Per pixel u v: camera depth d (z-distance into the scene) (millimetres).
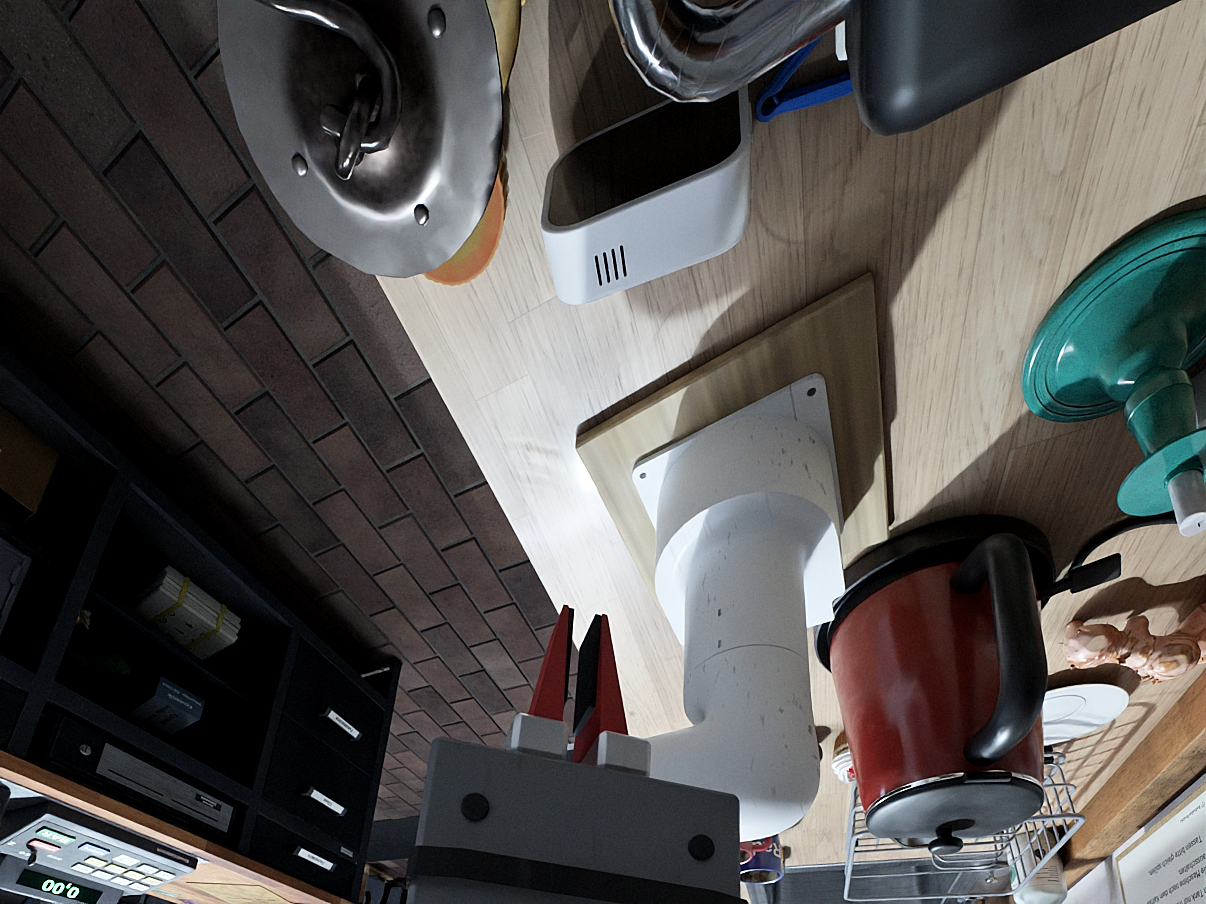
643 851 130
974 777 408
